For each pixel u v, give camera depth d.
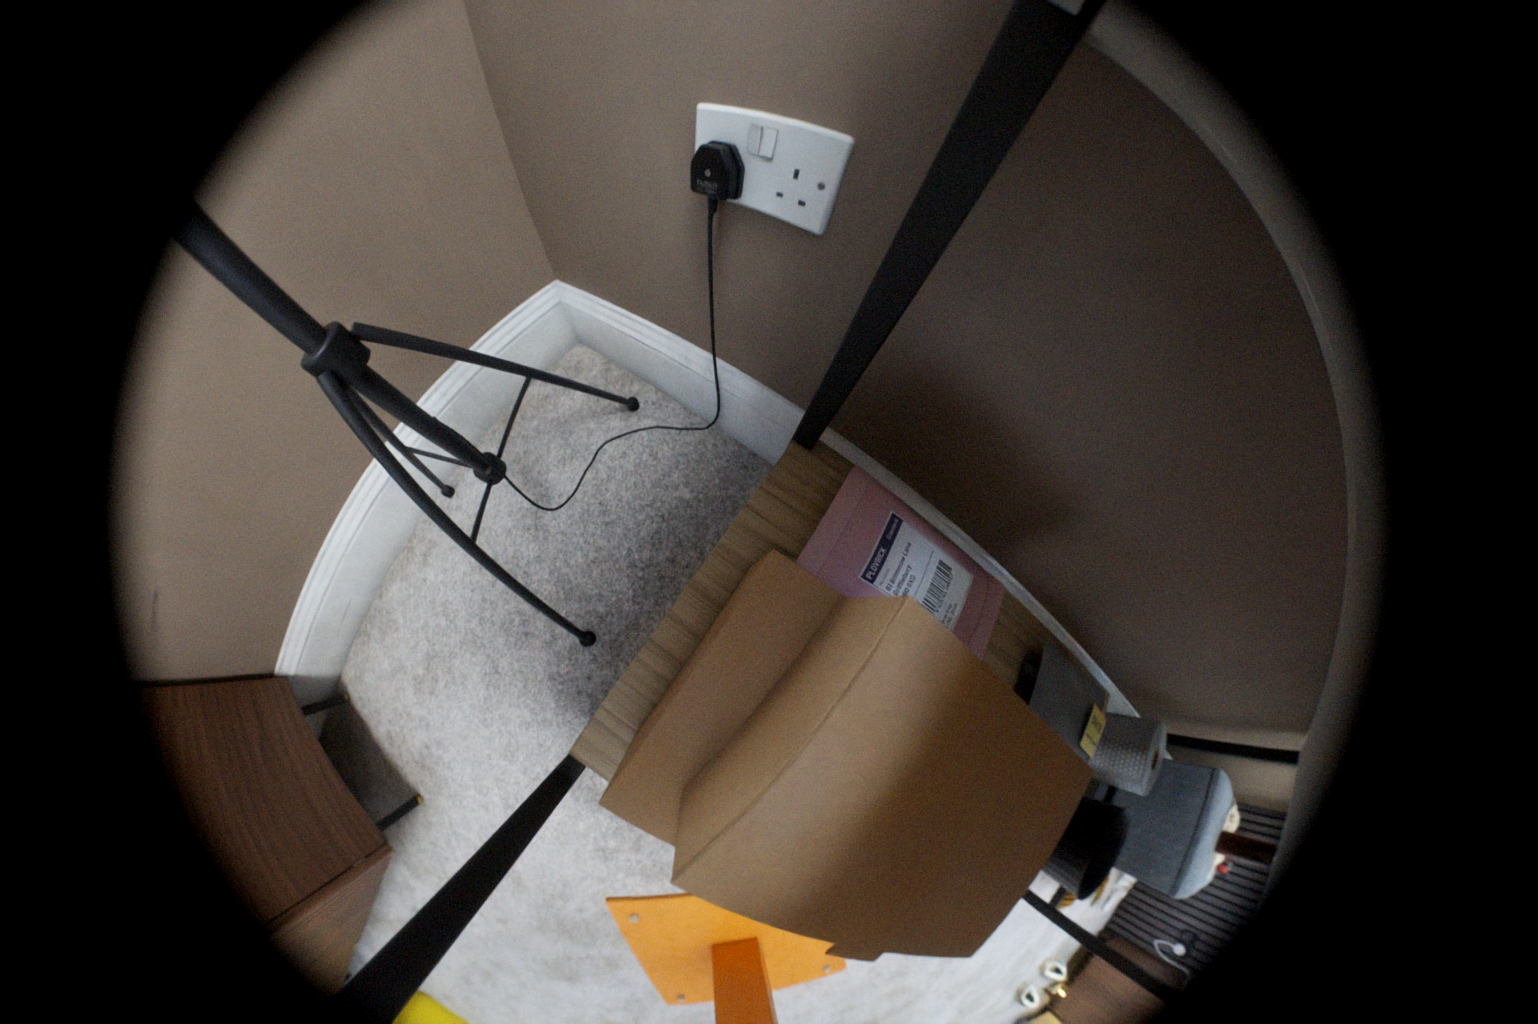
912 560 0.314
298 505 0.189
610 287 0.401
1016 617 0.348
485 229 0.264
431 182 0.147
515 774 0.355
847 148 0.119
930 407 0.284
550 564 0.473
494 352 0.427
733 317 0.340
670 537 0.516
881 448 0.386
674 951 0.259
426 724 0.340
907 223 0.112
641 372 0.566
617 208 0.254
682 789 0.154
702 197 0.208
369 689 0.322
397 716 0.325
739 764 0.131
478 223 0.248
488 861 0.099
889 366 0.276
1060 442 0.202
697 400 0.539
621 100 0.126
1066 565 0.296
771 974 0.249
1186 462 0.108
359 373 0.116
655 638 0.289
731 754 0.148
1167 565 0.167
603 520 0.508
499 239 0.296
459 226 0.227
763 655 0.186
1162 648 0.221
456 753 0.339
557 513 0.499
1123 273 0.078
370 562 0.352
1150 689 0.285
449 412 0.407
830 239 0.196
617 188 0.226
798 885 0.082
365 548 0.333
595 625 0.459
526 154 0.197
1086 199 0.064
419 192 0.144
